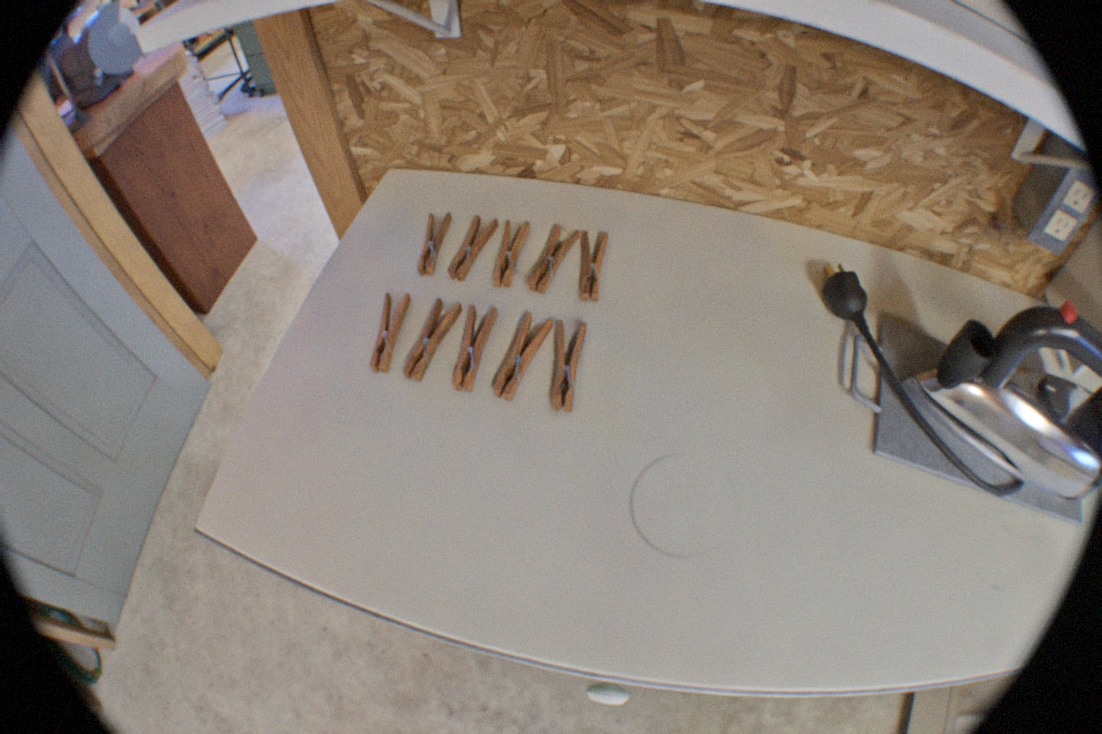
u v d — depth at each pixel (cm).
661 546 30.3
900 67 28.9
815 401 35.2
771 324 39.3
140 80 95.7
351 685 96.3
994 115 27.5
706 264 43.1
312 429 35.9
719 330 39.2
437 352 39.3
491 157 49.6
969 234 38.5
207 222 151.4
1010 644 21.4
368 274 44.3
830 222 44.6
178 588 107.0
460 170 52.0
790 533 29.9
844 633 25.5
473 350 37.9
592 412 35.9
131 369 108.4
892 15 11.7
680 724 89.1
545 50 38.1
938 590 25.7
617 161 46.5
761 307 40.3
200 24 17.6
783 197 44.2
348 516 32.2
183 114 124.9
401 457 34.5
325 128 48.3
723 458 33.3
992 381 27.2
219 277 164.0
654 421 35.2
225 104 266.8
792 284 41.5
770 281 41.8
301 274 169.1
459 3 35.5
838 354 37.3
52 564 76.4
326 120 47.3
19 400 69.7
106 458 99.8
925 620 24.7
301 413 36.7
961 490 29.6
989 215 35.5
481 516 32.1
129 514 108.0
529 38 37.4
